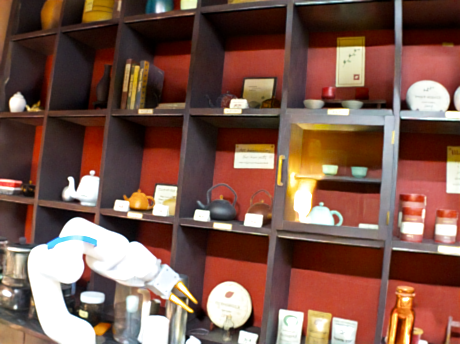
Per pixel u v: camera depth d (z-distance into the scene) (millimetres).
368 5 1398
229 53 1838
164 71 1964
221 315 1589
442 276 1419
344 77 1627
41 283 1042
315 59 1682
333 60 1653
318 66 1675
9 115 1984
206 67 1685
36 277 1031
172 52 1957
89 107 2126
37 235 1856
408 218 1271
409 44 1538
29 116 1928
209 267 1780
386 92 1560
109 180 1748
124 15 1757
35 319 1519
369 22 1533
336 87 1639
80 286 2045
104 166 1712
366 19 1511
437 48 1495
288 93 1443
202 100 1671
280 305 1527
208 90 1716
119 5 1832
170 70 1951
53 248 1013
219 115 1532
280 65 1740
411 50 1534
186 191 1594
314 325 1462
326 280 1584
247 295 1580
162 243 1881
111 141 1744
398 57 1294
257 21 1645
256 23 1666
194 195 1657
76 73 2027
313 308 1592
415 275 1457
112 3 1894
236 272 1731
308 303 1602
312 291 1600
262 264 1690
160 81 1864
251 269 1706
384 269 1254
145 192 1941
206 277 1781
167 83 1950
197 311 1741
